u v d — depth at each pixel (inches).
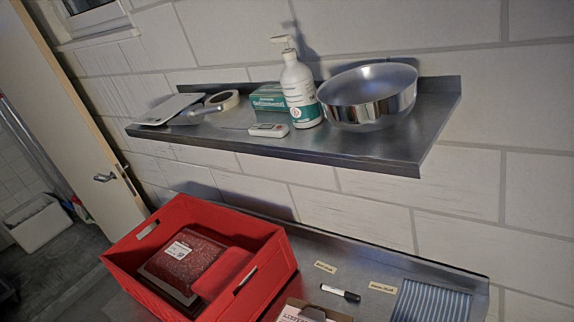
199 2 41.51
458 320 37.61
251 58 41.61
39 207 155.22
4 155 148.46
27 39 64.90
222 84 47.12
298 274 49.23
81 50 66.21
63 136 83.82
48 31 71.04
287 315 44.11
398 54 31.01
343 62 34.60
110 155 75.87
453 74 29.16
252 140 33.55
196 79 50.23
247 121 37.81
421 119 27.88
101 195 93.15
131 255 56.11
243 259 47.27
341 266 48.24
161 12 46.59
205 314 38.33
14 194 152.56
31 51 66.88
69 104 70.92
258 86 43.27
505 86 27.38
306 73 30.12
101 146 74.24
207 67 47.41
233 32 40.99
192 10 42.94
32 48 65.87
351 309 42.45
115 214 95.69
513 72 26.53
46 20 70.59
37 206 154.61
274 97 36.61
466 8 25.99
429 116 27.91
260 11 37.08
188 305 47.31
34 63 69.26
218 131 37.82
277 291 47.04
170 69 52.75
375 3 29.64
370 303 42.39
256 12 37.45
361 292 43.99
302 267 50.07
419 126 27.11
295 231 55.01
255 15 37.75
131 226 93.63
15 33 66.38
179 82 53.11
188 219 63.26
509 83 27.10
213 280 45.66
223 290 40.19
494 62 26.90
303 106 31.09
